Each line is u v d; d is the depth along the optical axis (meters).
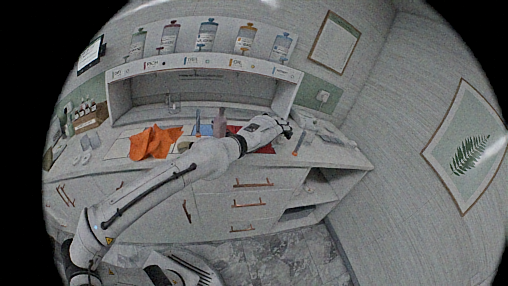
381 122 0.884
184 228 0.729
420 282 0.516
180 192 0.510
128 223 0.140
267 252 1.151
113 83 0.237
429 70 0.357
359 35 0.541
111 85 0.229
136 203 0.150
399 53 0.510
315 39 0.588
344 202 1.316
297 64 0.736
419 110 0.566
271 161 0.521
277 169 0.595
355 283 1.088
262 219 0.922
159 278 0.312
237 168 0.521
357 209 1.172
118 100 0.339
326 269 1.175
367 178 1.071
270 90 0.823
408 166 0.728
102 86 0.248
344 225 1.310
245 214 0.804
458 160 0.356
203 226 0.772
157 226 0.629
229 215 0.761
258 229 1.038
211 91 0.703
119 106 0.367
